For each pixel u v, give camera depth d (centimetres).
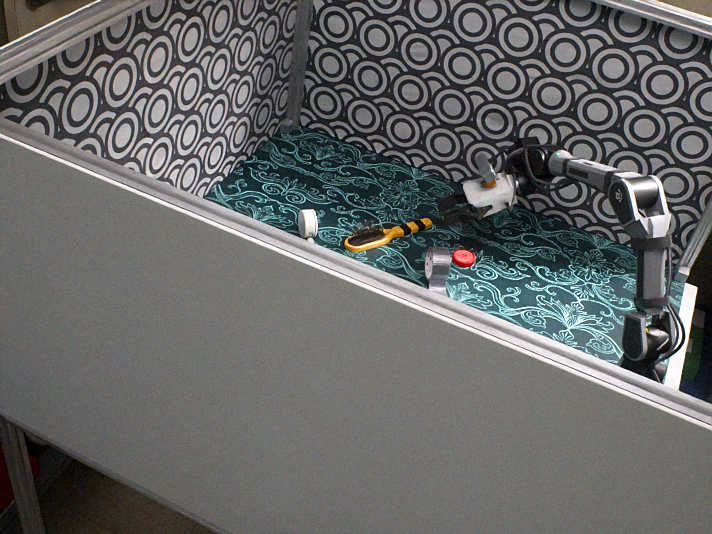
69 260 104.5
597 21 172.0
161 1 144.2
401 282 86.7
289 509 115.4
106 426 124.2
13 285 113.4
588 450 84.9
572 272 188.4
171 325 102.9
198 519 129.6
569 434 84.8
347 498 107.9
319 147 213.6
